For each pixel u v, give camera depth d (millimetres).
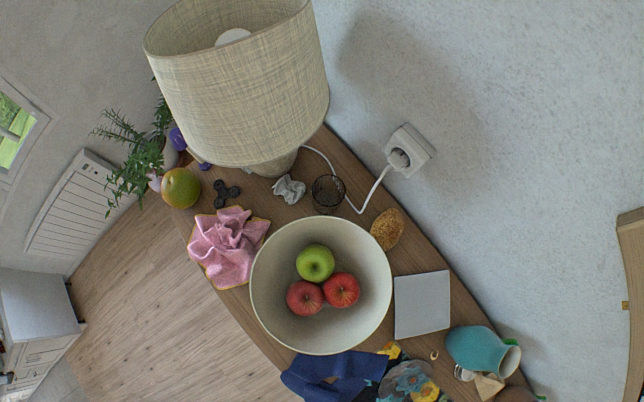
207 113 198
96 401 757
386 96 343
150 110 991
